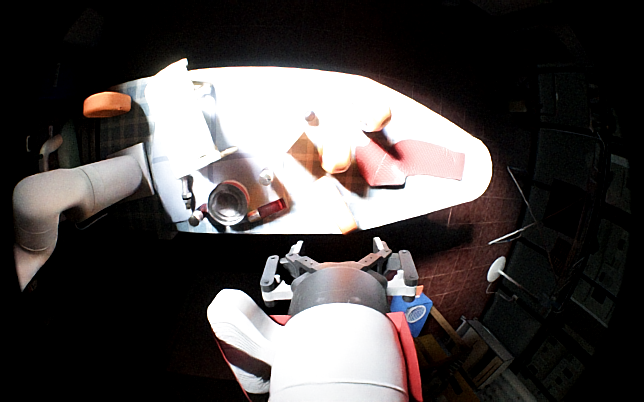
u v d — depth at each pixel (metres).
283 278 1.565
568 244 1.114
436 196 0.566
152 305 1.442
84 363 0.662
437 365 1.136
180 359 0.717
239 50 1.062
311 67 1.176
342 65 1.201
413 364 0.089
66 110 0.818
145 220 0.441
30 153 0.429
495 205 1.780
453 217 1.698
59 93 0.543
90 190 0.229
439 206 0.577
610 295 0.625
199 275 1.353
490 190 1.709
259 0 0.964
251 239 1.433
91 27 0.565
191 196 0.447
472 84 1.373
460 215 1.709
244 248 1.442
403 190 0.540
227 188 0.423
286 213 0.501
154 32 0.874
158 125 0.286
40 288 0.473
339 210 0.424
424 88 1.328
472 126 1.482
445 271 1.876
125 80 0.932
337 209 0.423
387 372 0.078
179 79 0.245
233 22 0.988
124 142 0.376
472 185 0.582
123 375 0.780
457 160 0.541
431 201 0.567
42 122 0.464
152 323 1.321
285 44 1.102
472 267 1.962
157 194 0.431
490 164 0.575
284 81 0.414
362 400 0.062
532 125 1.474
